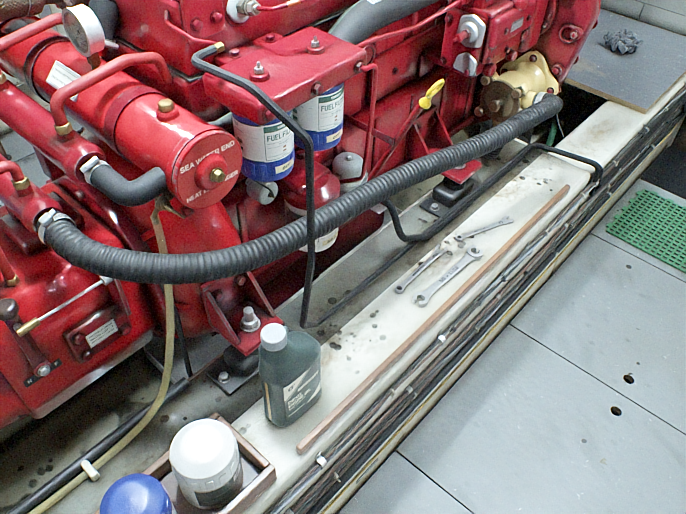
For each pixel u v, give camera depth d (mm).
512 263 1287
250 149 843
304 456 935
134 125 776
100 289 908
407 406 1229
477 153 1092
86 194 939
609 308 1656
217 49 753
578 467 1325
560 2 1215
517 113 1175
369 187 956
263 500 887
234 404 992
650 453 1352
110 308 922
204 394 1004
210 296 943
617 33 1951
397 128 1273
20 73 932
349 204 927
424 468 1317
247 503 861
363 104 1210
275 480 900
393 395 1069
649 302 1675
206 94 828
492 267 1232
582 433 1384
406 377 1083
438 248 1260
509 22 1109
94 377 1036
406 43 1189
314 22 988
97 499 874
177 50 828
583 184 1457
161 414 975
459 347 1270
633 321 1625
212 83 803
